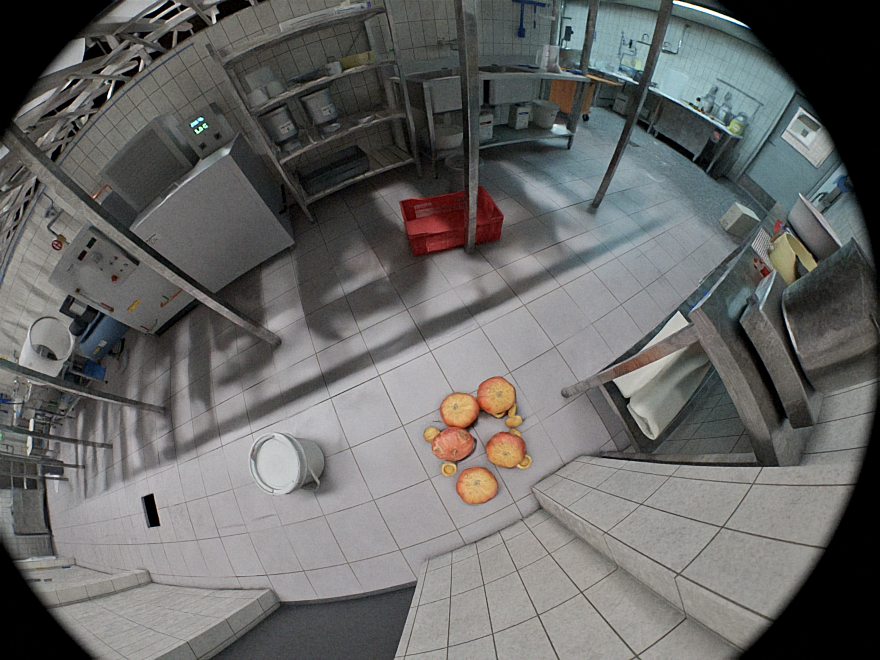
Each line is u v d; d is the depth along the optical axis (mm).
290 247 1790
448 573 690
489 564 648
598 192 1450
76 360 1630
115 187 762
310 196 1742
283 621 618
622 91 2359
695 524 202
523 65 1328
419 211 1632
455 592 546
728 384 282
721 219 1334
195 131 889
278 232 1567
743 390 230
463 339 1298
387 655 373
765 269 266
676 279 1225
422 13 852
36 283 737
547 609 316
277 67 946
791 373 145
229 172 1020
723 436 419
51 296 954
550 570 461
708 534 161
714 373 704
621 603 217
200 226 1185
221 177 1017
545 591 384
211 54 488
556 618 274
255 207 1309
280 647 414
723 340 263
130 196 889
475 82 566
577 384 938
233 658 292
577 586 342
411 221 1695
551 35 1153
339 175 1686
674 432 703
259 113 1207
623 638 135
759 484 139
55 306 1047
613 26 1347
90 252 762
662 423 656
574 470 849
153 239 1029
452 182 1683
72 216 757
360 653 393
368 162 1681
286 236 1632
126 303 1257
